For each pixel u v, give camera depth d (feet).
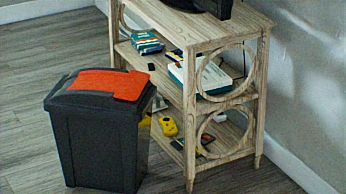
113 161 9.739
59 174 10.437
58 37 14.509
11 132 11.430
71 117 9.436
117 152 9.631
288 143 10.219
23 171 10.508
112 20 10.938
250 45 10.475
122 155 9.569
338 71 8.767
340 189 9.358
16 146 11.081
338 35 8.591
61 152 9.827
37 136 11.323
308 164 9.891
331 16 8.619
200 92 9.276
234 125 10.801
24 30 14.817
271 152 10.622
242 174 10.402
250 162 10.662
